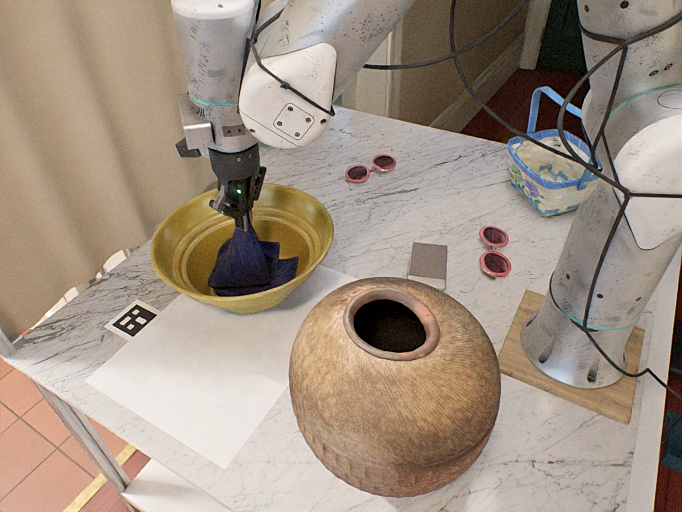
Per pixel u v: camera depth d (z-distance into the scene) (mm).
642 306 670
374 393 527
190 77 634
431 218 1101
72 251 937
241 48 607
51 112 838
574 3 3230
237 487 675
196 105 660
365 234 1068
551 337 754
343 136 1394
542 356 786
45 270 909
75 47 816
